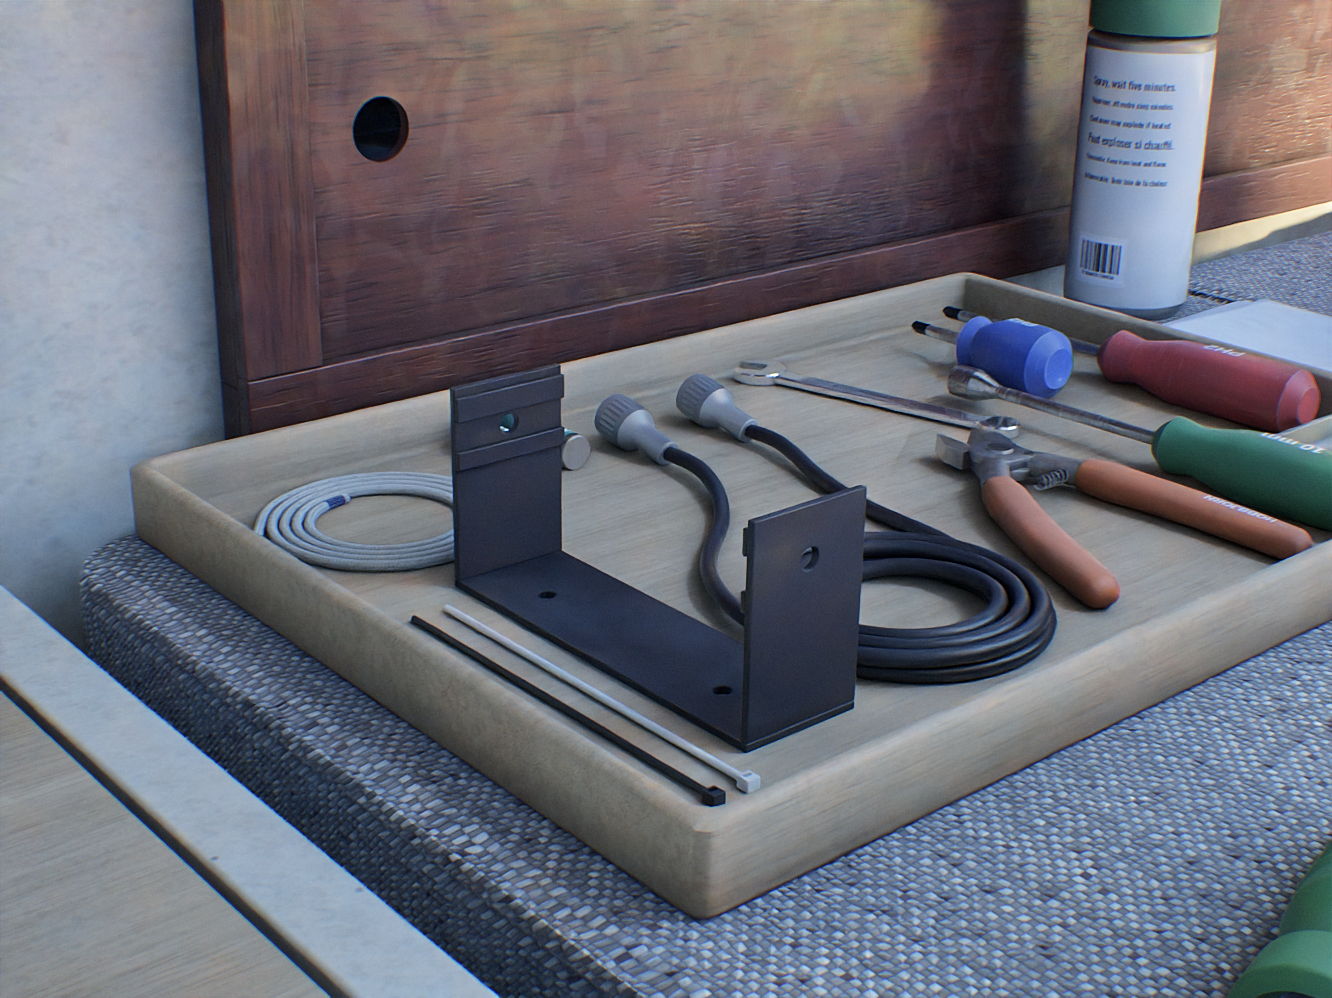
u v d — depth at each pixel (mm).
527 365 843
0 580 734
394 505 723
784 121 914
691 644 608
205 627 639
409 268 798
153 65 713
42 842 514
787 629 543
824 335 918
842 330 925
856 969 464
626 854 497
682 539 697
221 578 656
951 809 536
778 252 938
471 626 623
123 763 552
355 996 452
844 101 937
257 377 754
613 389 839
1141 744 573
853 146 951
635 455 779
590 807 506
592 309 859
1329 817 535
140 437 755
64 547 747
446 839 521
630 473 760
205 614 648
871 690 586
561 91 822
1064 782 551
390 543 689
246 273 737
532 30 803
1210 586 664
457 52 782
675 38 855
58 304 716
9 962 462
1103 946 475
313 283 758
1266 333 966
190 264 747
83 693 593
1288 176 1203
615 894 493
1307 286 1081
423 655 559
